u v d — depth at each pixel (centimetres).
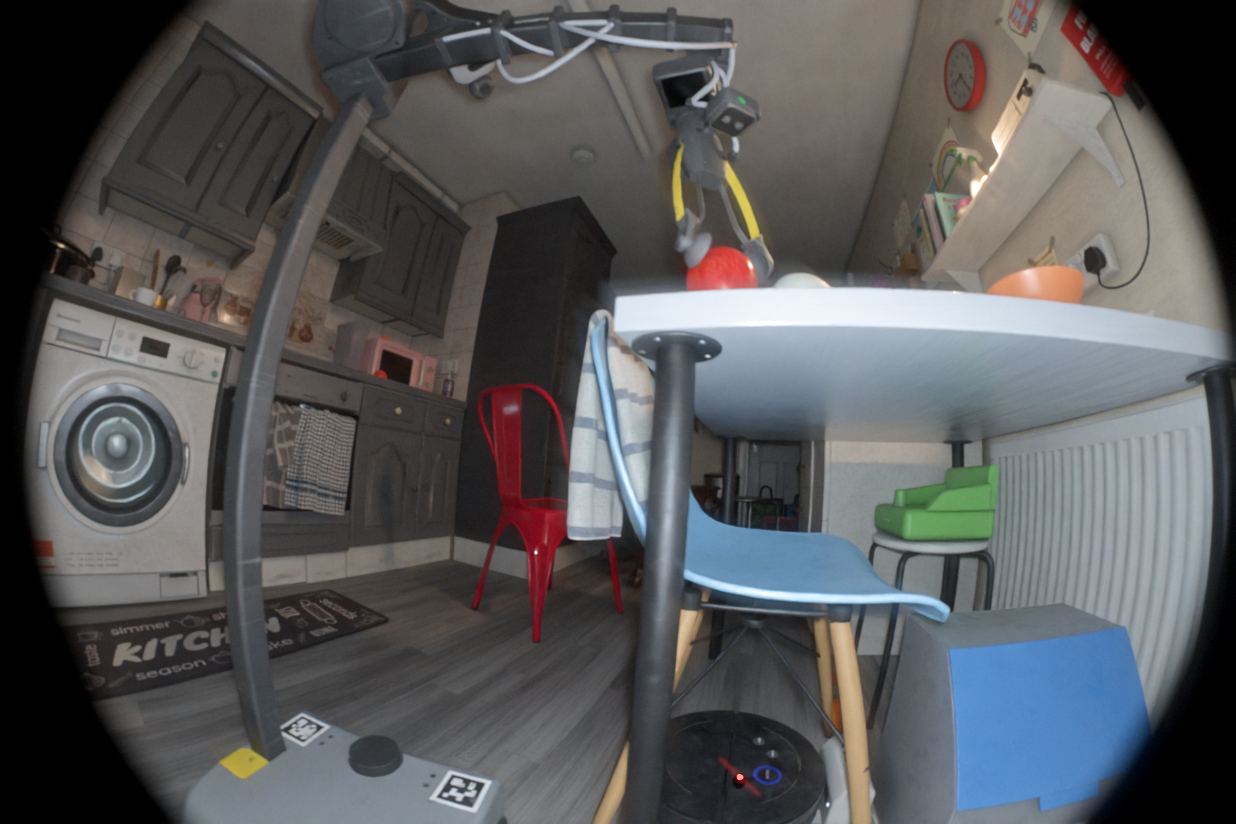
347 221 137.0
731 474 113.3
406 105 148.4
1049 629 32.5
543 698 79.1
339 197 133.4
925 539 68.2
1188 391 24.3
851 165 177.2
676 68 35.2
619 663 102.0
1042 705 24.5
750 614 54.0
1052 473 56.1
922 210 104.5
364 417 145.9
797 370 42.3
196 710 35.3
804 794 39.2
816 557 61.0
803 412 67.7
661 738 31.1
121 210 60.8
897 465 107.2
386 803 26.6
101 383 45.6
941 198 90.6
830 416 69.5
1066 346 22.6
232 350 89.3
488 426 202.2
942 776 26.4
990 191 62.8
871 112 137.3
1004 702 27.3
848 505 110.8
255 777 21.5
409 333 228.6
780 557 63.1
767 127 163.7
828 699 61.2
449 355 220.3
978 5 47.9
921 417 62.5
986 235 78.4
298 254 35.1
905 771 35.1
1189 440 21.2
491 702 73.8
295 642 73.6
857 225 230.3
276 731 27.8
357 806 24.6
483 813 29.6
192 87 59.7
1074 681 24.1
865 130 149.7
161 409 63.7
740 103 32.5
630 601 161.4
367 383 148.4
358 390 142.4
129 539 53.1
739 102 32.4
